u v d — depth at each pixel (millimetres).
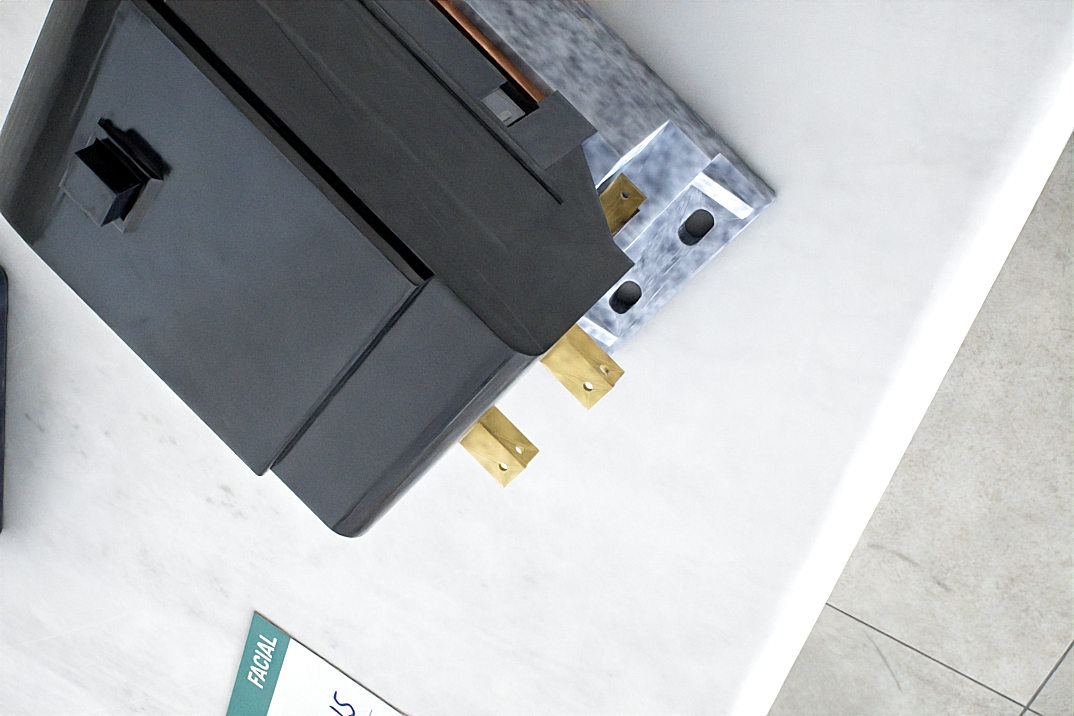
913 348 225
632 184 219
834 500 248
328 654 349
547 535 288
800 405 241
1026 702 1333
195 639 377
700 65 219
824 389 237
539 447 277
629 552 279
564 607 297
